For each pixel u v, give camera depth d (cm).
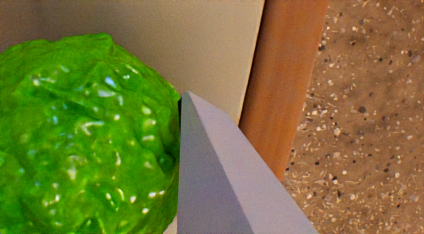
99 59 10.2
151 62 13.8
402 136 105.4
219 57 13.6
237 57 13.6
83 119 9.0
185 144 8.8
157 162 9.5
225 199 6.7
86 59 10.3
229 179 7.0
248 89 14.0
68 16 13.6
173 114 10.6
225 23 13.3
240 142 9.2
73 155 8.8
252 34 13.4
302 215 7.5
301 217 7.4
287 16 13.1
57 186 8.6
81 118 9.0
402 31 98.5
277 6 13.1
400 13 97.5
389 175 108.5
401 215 111.6
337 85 103.2
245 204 6.5
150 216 9.5
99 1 13.5
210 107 10.1
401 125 104.7
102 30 13.7
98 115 9.2
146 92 10.3
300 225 7.0
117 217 9.0
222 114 10.2
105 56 10.6
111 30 13.7
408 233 113.1
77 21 13.7
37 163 8.8
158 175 9.4
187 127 9.1
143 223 9.4
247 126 14.2
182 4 13.3
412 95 102.4
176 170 10.1
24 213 8.5
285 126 14.0
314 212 112.9
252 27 13.3
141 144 9.6
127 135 9.2
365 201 111.0
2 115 9.5
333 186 110.4
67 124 9.0
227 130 9.4
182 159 8.5
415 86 101.7
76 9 13.6
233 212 6.4
